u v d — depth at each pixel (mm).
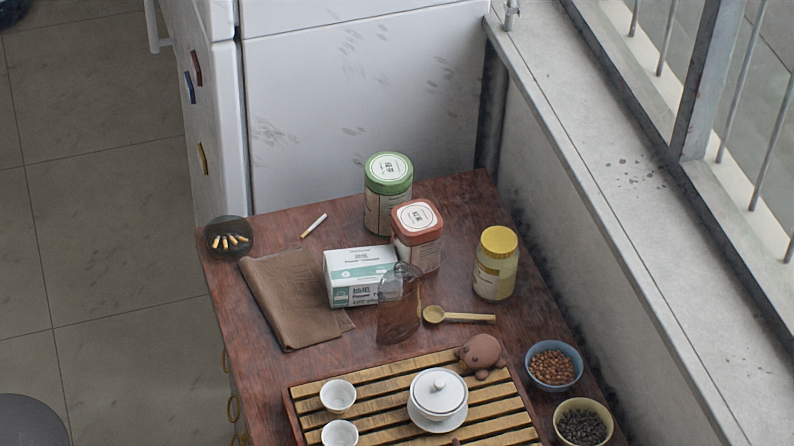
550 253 2590
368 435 2207
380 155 2526
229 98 2513
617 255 2154
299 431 2217
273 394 2317
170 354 3218
